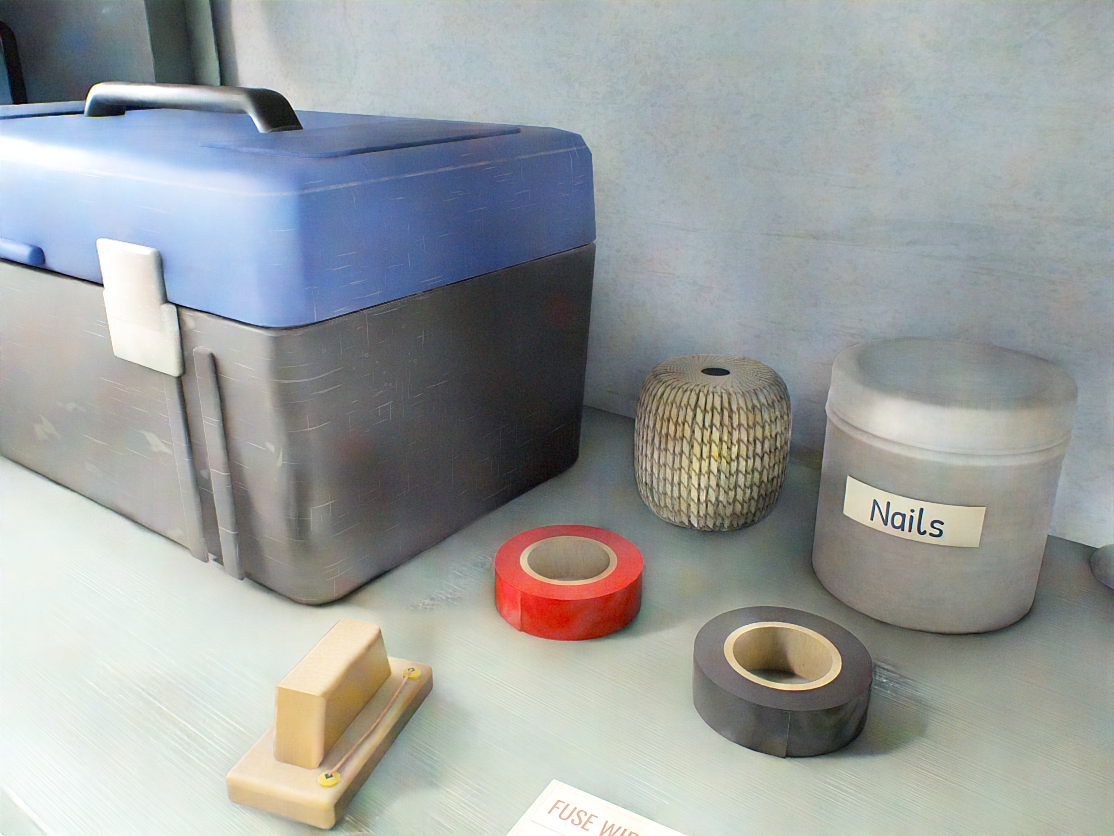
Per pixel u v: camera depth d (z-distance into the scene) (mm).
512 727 339
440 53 642
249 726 340
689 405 446
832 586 413
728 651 348
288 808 296
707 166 543
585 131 588
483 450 466
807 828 296
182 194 364
